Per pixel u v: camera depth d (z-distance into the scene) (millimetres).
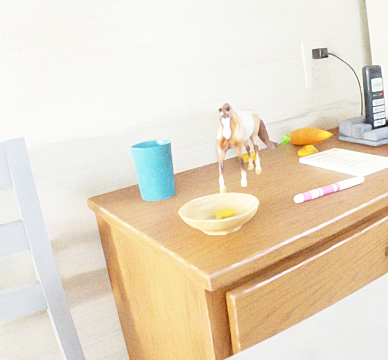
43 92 772
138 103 873
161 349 703
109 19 822
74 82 800
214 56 955
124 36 842
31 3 740
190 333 577
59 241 816
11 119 746
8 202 757
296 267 560
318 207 616
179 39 906
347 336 338
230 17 966
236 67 989
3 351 770
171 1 886
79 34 794
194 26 921
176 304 594
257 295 528
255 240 540
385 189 642
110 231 781
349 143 969
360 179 681
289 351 334
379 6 1128
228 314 527
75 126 811
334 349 325
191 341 581
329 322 363
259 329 537
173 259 535
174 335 632
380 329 338
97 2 805
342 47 1171
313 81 1115
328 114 1164
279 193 703
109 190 860
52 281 704
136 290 735
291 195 685
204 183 821
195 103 942
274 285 541
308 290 578
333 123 1179
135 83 865
